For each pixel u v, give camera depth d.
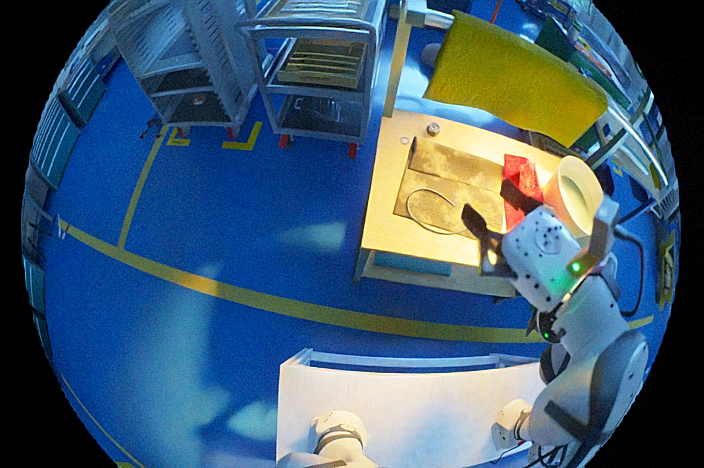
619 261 1.471
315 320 1.347
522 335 1.330
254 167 1.584
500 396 0.735
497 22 2.303
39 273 1.083
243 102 1.467
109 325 1.243
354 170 1.591
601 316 0.188
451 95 0.365
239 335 1.307
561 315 0.240
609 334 0.175
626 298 1.372
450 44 0.280
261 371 1.257
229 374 1.240
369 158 1.617
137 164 1.591
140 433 1.010
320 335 1.326
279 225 1.485
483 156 0.782
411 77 1.841
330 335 1.328
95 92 1.681
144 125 1.700
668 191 0.968
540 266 0.253
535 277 0.250
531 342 1.316
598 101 0.246
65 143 1.463
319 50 1.230
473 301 1.390
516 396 0.731
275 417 1.183
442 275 1.198
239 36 1.171
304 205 1.521
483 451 0.666
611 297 0.195
